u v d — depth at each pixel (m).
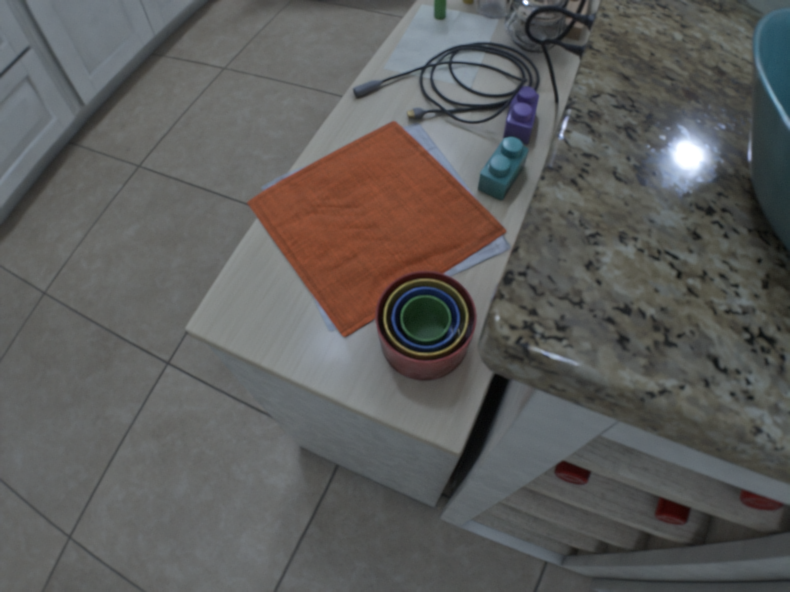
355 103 0.680
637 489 0.469
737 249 0.195
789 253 0.193
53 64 1.282
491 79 0.694
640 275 0.191
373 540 0.975
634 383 0.172
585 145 0.222
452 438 0.475
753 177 0.191
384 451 0.661
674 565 0.446
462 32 0.747
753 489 0.209
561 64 0.708
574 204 0.207
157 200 1.389
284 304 0.546
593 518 0.594
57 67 1.300
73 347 1.191
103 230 1.352
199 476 1.043
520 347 0.181
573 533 0.720
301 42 1.682
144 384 1.142
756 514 0.318
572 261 0.195
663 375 0.172
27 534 0.977
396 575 0.942
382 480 0.953
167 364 1.165
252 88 1.581
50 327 1.219
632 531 0.582
